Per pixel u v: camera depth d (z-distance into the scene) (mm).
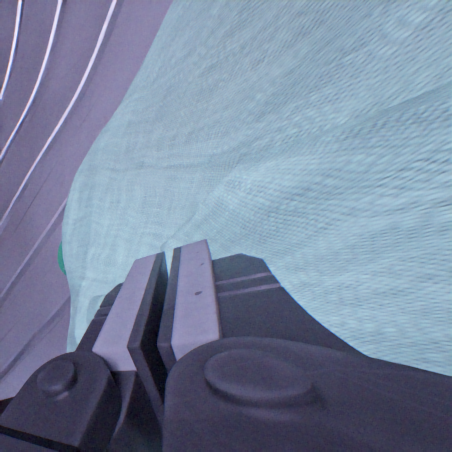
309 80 62
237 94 67
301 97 61
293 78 63
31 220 226
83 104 189
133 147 84
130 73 164
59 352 196
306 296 51
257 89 65
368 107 57
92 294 92
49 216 210
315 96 61
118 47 172
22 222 235
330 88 60
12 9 254
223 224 51
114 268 87
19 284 234
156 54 86
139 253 81
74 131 194
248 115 65
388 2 60
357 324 51
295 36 64
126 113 87
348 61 60
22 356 245
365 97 58
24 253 231
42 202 217
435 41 57
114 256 87
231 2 74
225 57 70
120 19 173
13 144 250
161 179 77
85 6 194
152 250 79
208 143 69
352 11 62
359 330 51
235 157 65
